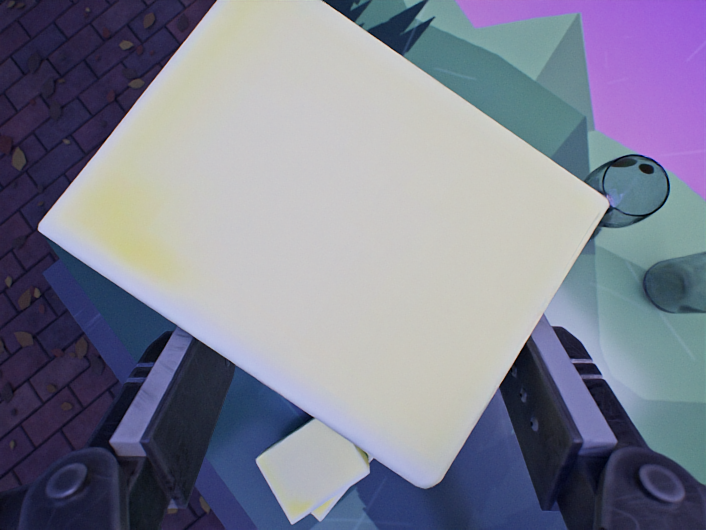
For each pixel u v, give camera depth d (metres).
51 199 1.441
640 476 0.054
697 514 0.051
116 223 0.074
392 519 0.425
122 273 0.073
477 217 0.079
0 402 1.376
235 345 0.074
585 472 0.061
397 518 0.425
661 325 0.428
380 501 0.428
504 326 0.078
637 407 0.420
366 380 0.075
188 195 0.075
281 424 0.444
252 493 0.439
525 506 0.417
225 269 0.074
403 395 0.075
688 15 0.463
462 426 0.076
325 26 0.080
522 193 0.080
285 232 0.076
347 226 0.077
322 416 0.074
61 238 0.073
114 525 0.053
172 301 0.073
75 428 1.343
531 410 0.078
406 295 0.077
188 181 0.075
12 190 1.457
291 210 0.076
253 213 0.076
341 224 0.077
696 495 0.053
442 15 0.485
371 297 0.076
